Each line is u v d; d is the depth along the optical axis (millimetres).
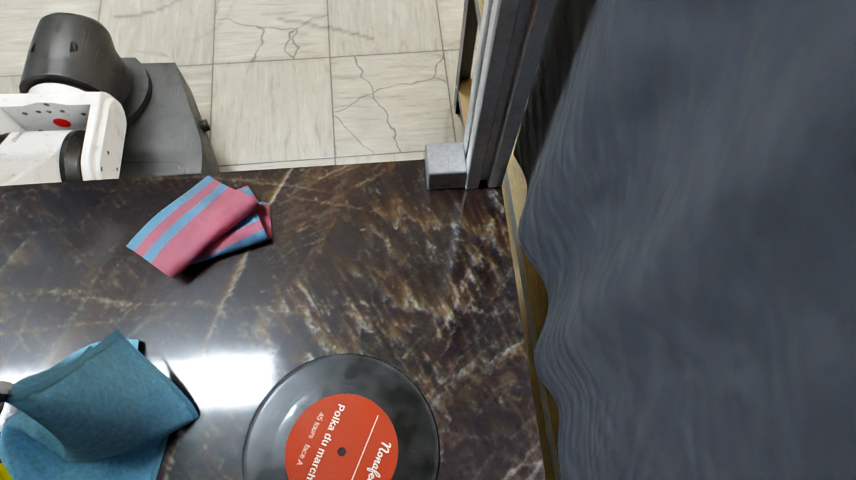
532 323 845
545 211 513
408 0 1640
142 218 601
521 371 563
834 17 177
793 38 202
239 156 1431
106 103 1099
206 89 1497
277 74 1526
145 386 498
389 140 1470
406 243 606
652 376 334
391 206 621
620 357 372
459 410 547
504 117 517
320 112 1490
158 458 517
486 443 537
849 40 164
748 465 235
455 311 582
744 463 238
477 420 544
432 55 1574
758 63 225
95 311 563
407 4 1635
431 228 614
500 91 490
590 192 424
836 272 186
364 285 587
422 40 1591
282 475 516
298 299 578
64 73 1082
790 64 198
